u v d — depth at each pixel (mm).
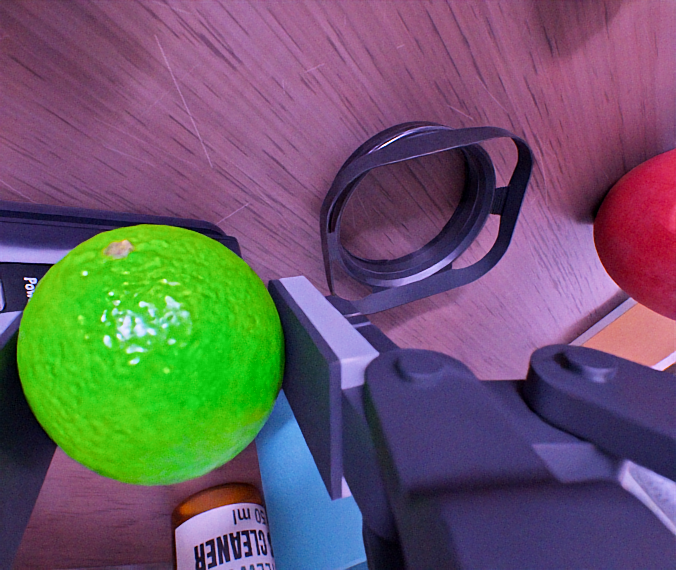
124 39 84
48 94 86
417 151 104
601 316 253
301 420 68
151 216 105
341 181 102
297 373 66
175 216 114
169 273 51
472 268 149
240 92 98
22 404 56
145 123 96
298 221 129
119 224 99
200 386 50
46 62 82
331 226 122
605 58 128
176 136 100
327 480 57
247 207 120
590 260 205
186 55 90
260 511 229
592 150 153
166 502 222
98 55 84
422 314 186
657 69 138
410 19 100
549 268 197
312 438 62
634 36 126
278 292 72
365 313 138
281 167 115
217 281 54
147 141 99
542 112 133
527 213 164
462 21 105
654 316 268
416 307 181
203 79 94
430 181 136
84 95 88
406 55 106
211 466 60
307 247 137
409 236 150
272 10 90
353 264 137
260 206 121
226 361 52
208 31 88
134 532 233
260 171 113
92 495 193
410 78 110
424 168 132
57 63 83
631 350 296
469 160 130
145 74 89
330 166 120
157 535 246
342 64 102
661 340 304
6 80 82
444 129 113
